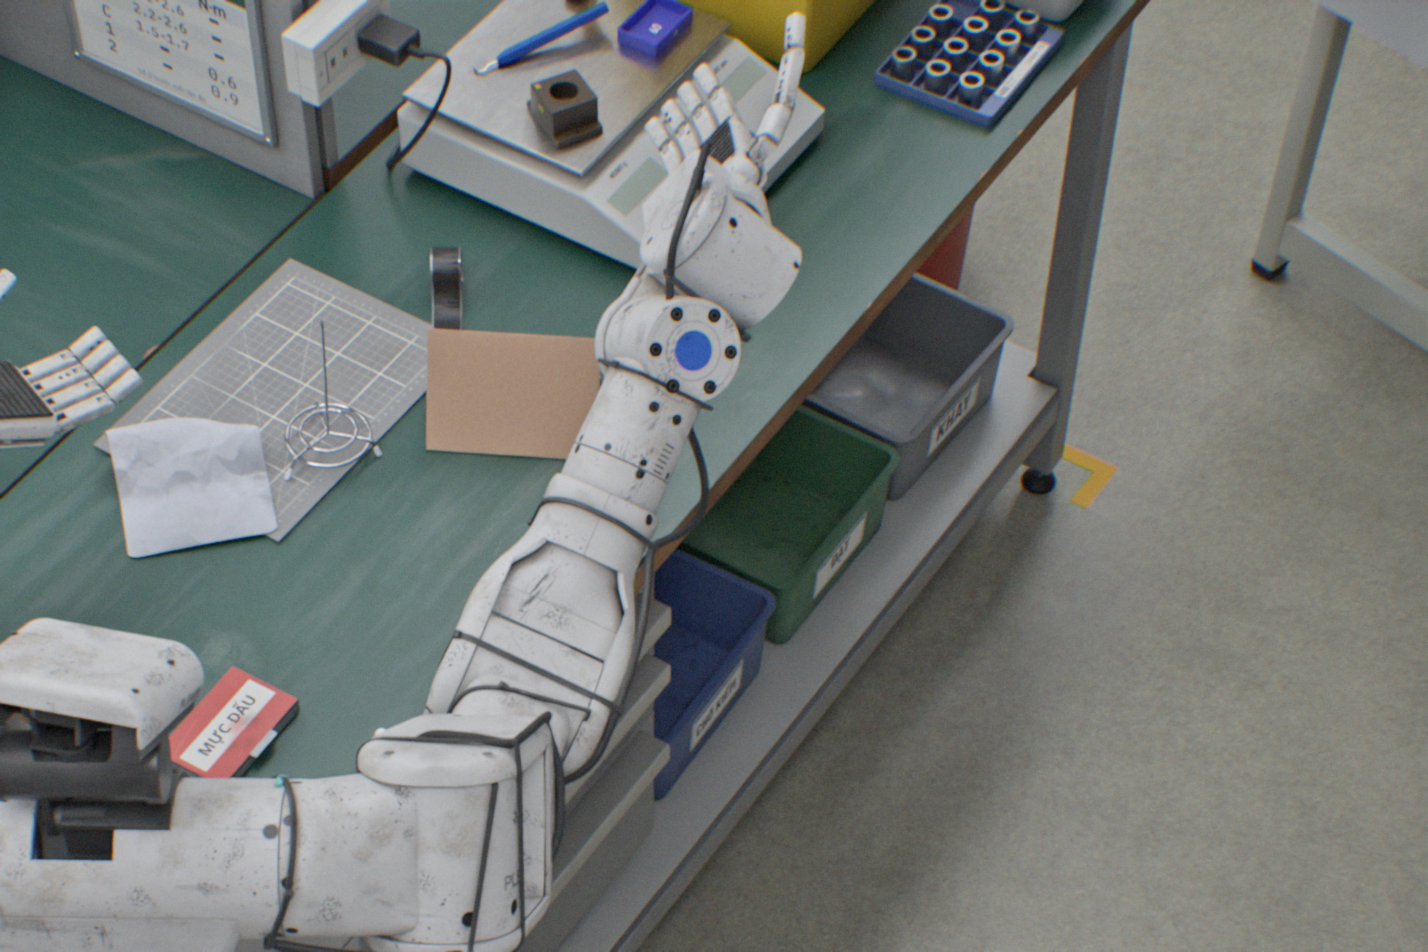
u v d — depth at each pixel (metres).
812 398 3.333
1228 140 4.060
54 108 3.006
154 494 2.621
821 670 3.233
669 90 2.832
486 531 2.581
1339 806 3.330
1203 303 3.857
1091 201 3.261
